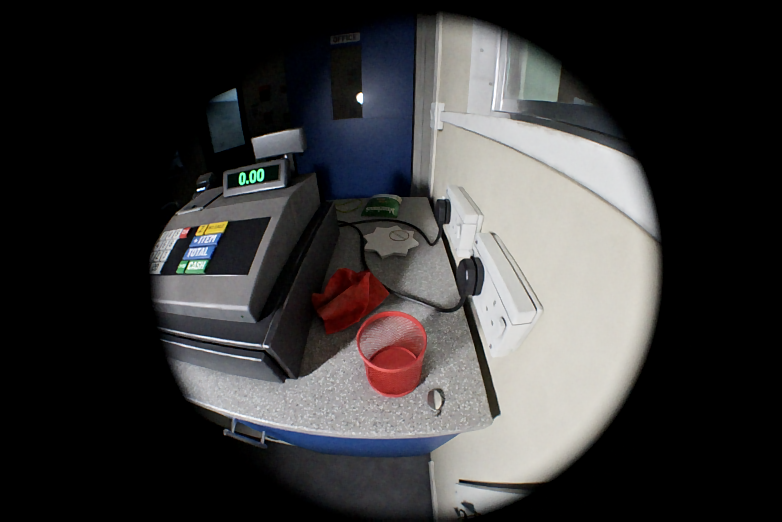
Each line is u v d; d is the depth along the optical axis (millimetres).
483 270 272
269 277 279
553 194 175
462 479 383
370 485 736
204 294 230
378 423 250
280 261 314
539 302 203
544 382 182
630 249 97
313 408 258
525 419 203
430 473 760
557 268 177
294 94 1274
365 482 746
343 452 620
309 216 437
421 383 297
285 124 1944
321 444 449
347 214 700
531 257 221
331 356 326
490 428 292
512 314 200
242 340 221
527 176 215
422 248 556
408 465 825
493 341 241
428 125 1520
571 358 149
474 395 280
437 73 537
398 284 456
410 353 330
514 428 222
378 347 322
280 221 312
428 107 1427
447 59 446
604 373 110
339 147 1584
